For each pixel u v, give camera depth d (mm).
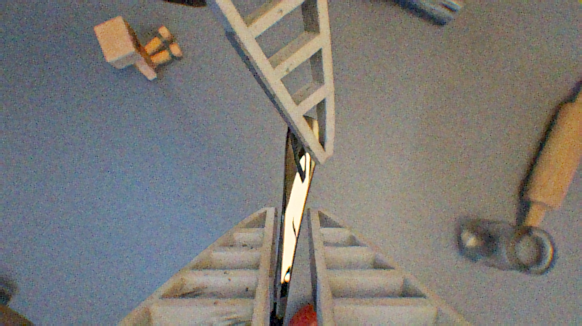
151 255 514
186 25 556
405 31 545
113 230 520
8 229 524
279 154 527
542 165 484
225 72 545
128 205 524
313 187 520
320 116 126
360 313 104
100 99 545
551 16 541
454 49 539
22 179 533
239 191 522
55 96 548
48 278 514
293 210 156
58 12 565
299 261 507
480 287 496
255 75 114
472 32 542
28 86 551
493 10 545
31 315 508
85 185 529
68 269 515
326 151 127
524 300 492
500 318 490
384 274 117
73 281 513
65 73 552
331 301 105
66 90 549
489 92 530
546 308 490
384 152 523
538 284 494
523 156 517
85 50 556
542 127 521
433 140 523
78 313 507
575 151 475
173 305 104
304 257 508
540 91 528
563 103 524
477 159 518
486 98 529
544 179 475
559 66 532
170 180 527
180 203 522
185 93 543
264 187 522
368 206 514
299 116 118
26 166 536
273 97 113
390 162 521
